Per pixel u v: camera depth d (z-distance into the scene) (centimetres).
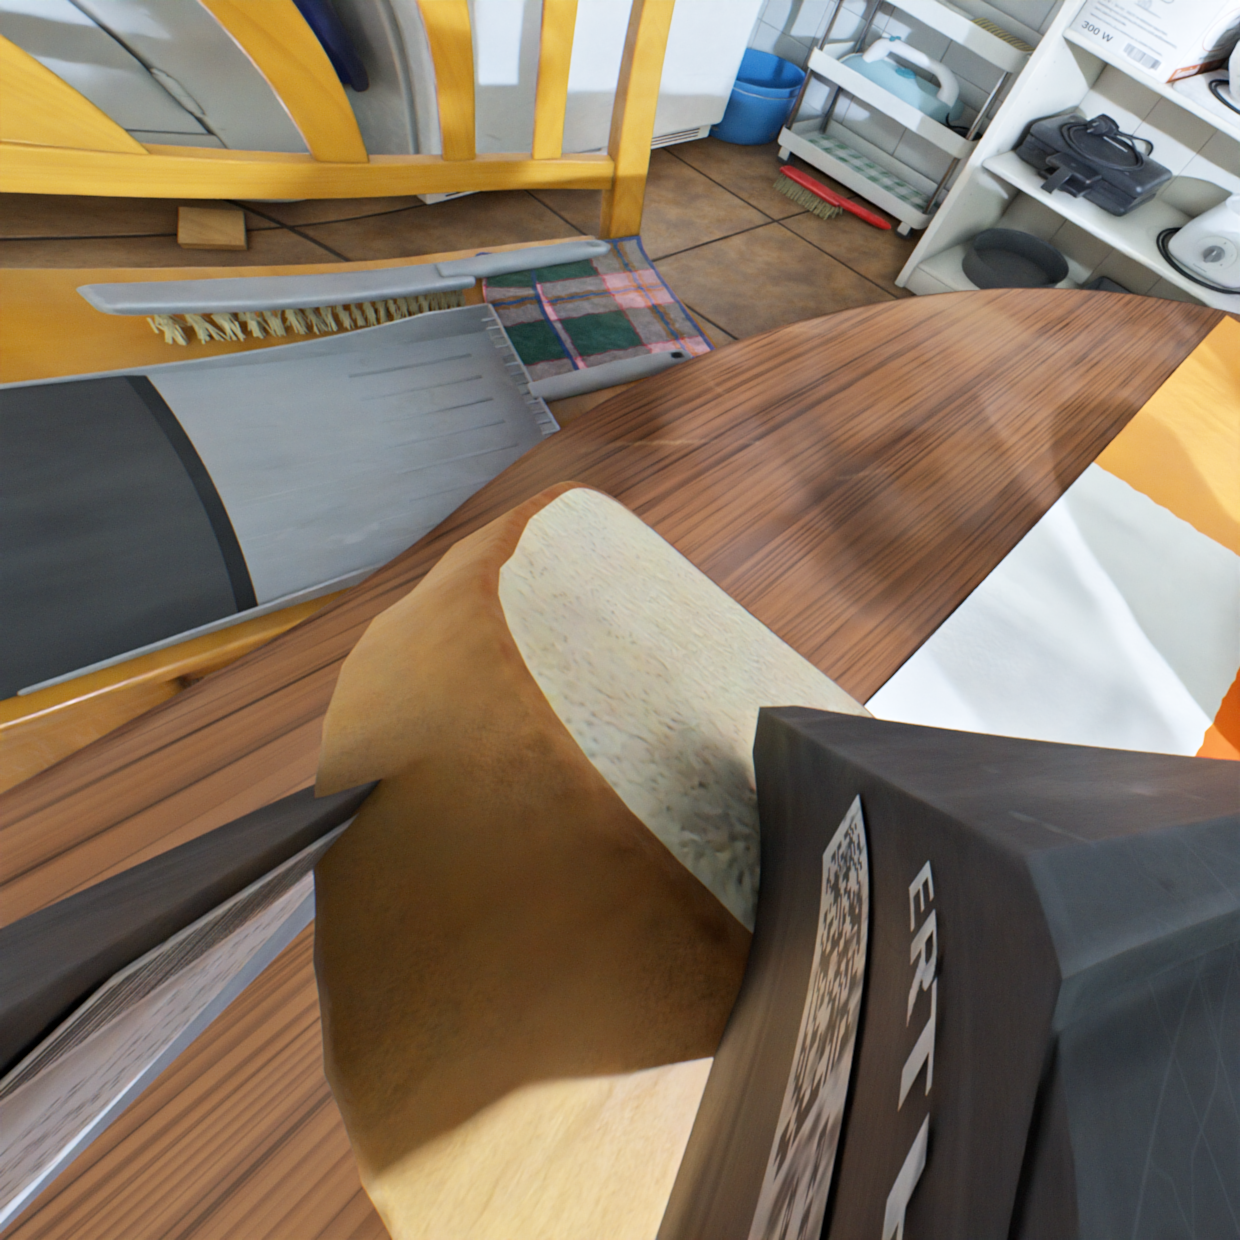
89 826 23.8
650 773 8.3
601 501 15.6
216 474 51.6
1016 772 5.4
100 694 45.5
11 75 52.3
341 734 7.7
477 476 57.4
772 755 9.0
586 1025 7.2
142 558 48.3
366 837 7.3
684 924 7.4
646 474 35.8
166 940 5.9
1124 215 144.7
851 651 33.7
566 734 7.7
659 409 38.7
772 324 139.8
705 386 40.9
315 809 7.0
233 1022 22.8
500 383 64.3
